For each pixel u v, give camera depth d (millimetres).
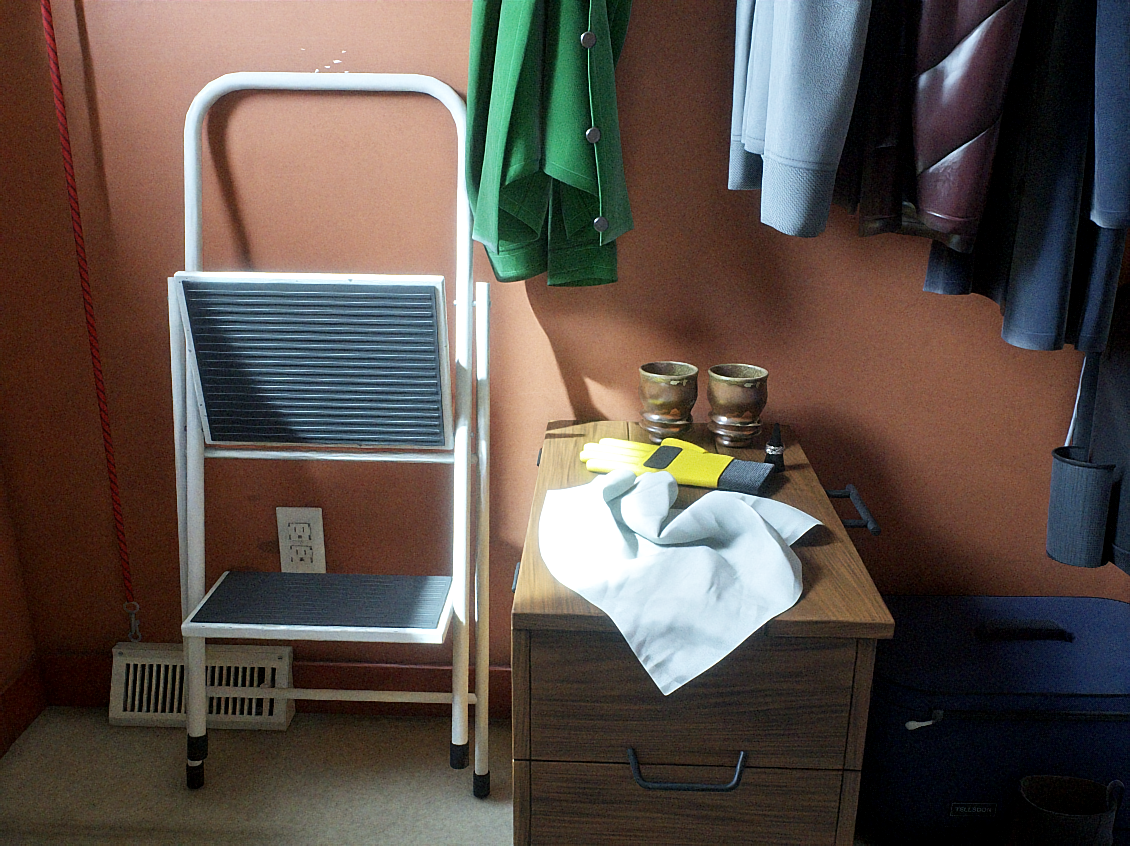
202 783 1467
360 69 1345
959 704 1253
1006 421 1468
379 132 1369
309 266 1430
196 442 1371
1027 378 1446
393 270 1428
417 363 1309
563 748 985
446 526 1549
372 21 1326
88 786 1470
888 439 1482
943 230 895
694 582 963
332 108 1362
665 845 1017
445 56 1336
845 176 1129
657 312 1434
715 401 1339
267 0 1322
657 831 1012
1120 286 1401
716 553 1023
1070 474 1280
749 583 983
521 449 1506
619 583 976
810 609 940
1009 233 1168
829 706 960
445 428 1356
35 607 1618
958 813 1303
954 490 1504
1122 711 1256
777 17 892
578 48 1174
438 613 1346
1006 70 834
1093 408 1434
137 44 1344
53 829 1384
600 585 971
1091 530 1280
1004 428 1471
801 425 1480
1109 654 1331
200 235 1357
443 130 1366
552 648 951
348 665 1620
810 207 891
